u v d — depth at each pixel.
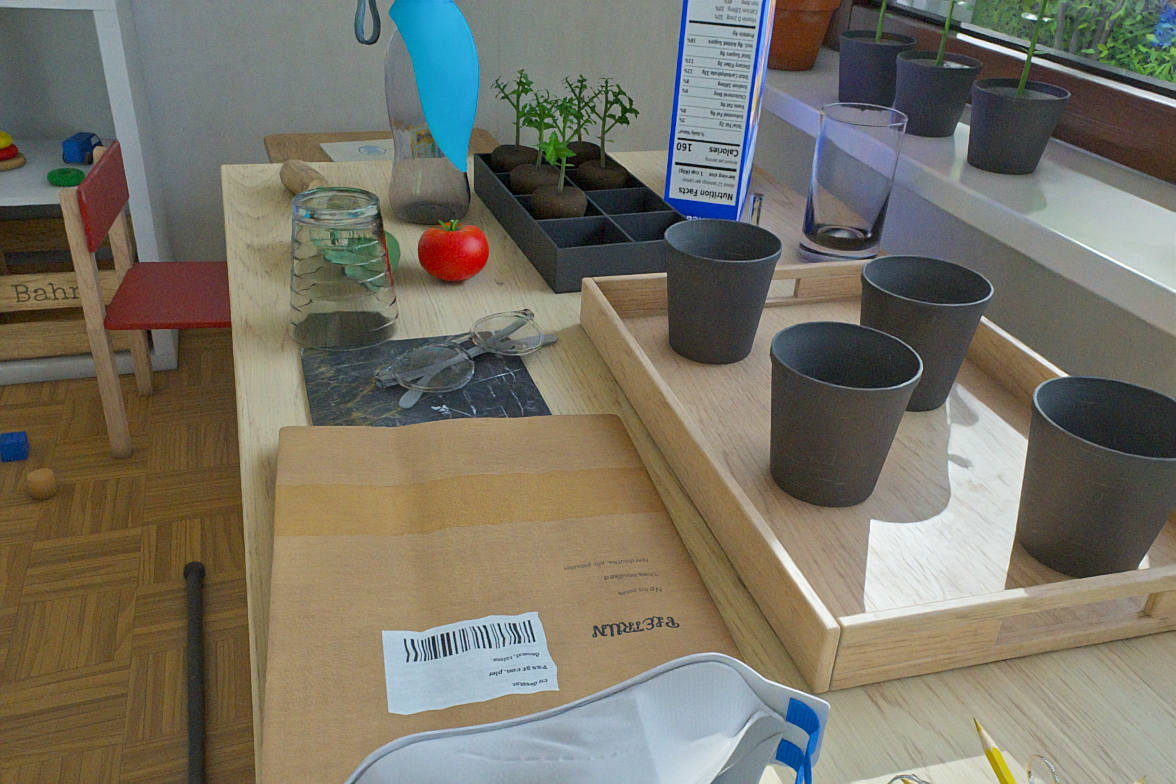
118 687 1.449
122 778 1.321
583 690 0.458
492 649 0.474
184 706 1.425
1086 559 0.546
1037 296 0.882
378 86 2.487
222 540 1.738
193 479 1.886
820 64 1.301
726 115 0.926
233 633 1.550
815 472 0.585
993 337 0.749
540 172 0.969
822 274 0.842
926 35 1.204
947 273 0.721
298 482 0.572
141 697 1.435
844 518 0.589
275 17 2.344
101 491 1.839
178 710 1.418
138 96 2.098
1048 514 0.549
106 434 1.998
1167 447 0.561
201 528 1.763
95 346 1.819
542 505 0.579
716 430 0.665
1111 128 0.969
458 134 0.938
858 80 1.094
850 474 0.583
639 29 1.660
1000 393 0.735
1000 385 0.746
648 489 0.603
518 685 0.456
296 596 0.490
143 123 2.133
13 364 2.135
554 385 0.716
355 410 0.665
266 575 0.524
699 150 0.945
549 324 0.802
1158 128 0.922
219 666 1.491
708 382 0.722
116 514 1.784
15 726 1.384
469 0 2.463
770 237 0.750
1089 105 0.990
